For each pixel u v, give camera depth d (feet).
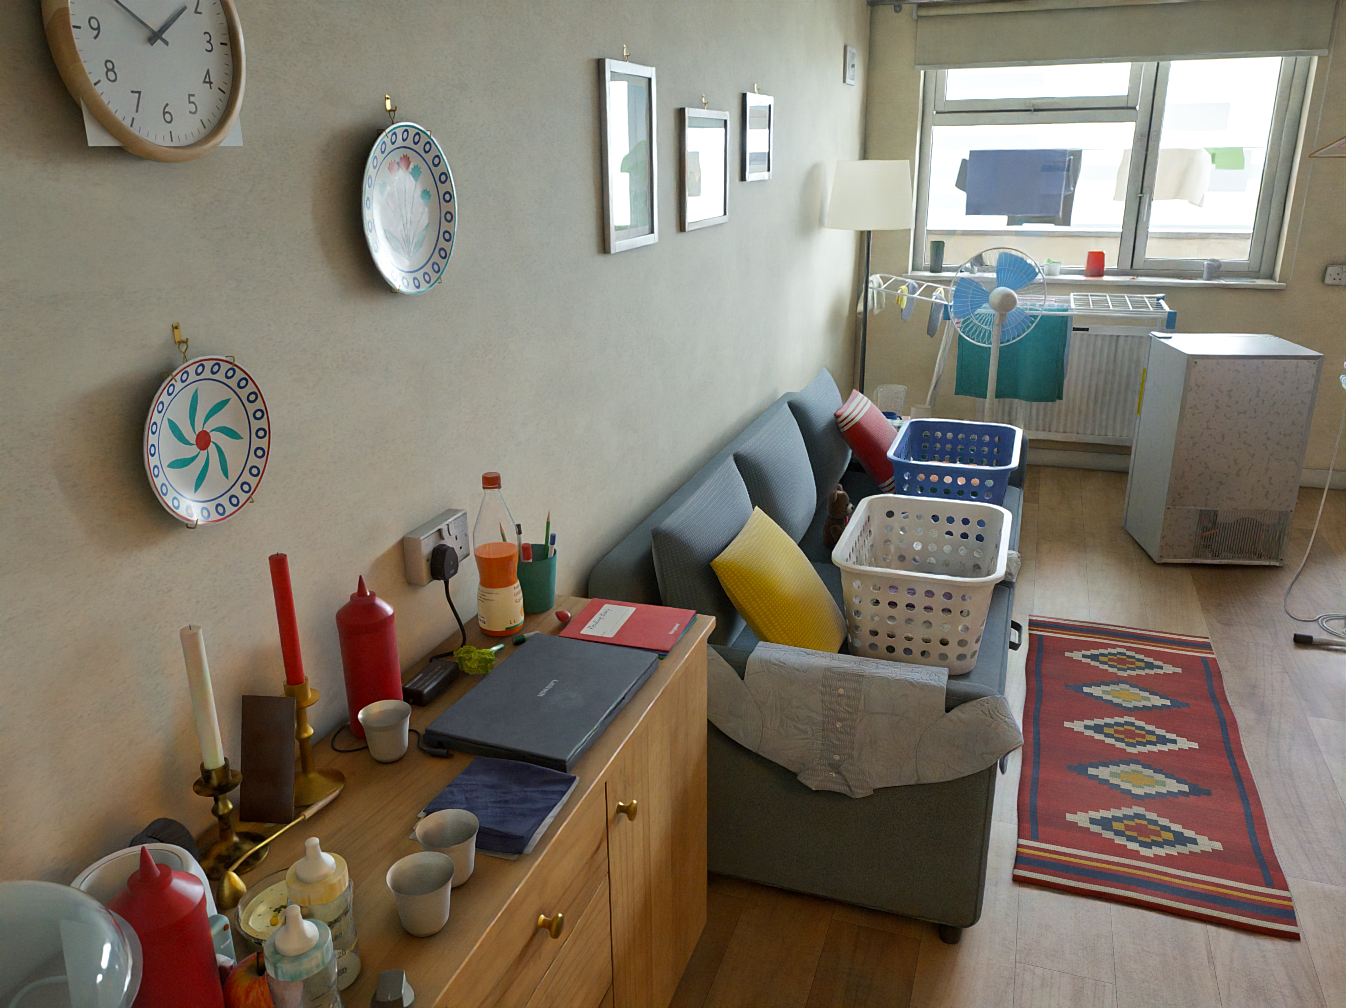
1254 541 13.241
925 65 16.462
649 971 5.682
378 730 4.570
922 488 10.761
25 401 3.292
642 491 8.743
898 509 9.229
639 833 5.282
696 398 9.904
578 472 7.445
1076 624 11.852
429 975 3.465
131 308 3.641
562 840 4.225
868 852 7.047
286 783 4.252
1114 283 16.485
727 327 10.658
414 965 3.509
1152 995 6.696
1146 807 8.564
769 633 7.383
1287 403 12.651
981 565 9.035
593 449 7.662
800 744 6.862
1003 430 11.516
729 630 7.810
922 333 17.853
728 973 6.922
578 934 4.609
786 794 7.134
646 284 8.356
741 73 10.248
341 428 4.823
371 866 4.000
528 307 6.467
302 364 4.522
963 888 6.888
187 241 3.849
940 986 6.791
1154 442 13.648
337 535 4.873
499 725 4.804
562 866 4.355
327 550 4.813
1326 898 7.534
